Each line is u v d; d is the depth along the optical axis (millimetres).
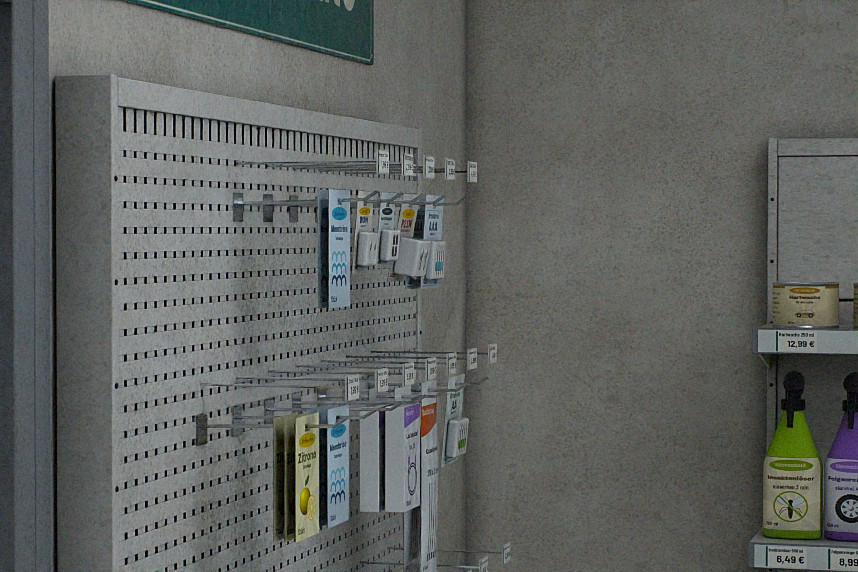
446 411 2728
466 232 3524
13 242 1895
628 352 3453
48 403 1963
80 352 1984
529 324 3498
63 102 1982
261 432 2384
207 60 2375
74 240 1982
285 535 2143
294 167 2482
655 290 3438
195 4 2328
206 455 2220
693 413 3425
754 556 3075
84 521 1987
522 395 3504
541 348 3493
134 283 2086
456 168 3459
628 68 3441
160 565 2100
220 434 2319
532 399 3499
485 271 3516
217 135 2246
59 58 2003
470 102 3516
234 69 2458
